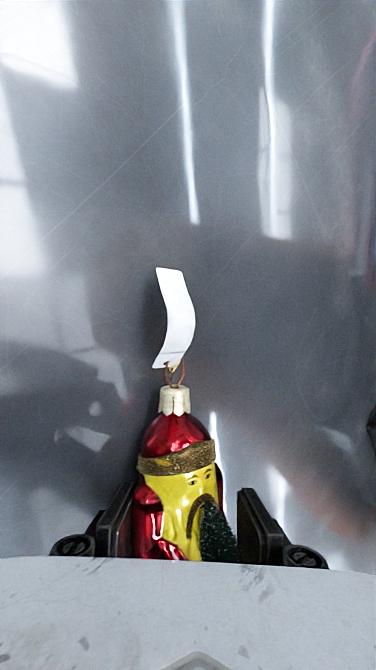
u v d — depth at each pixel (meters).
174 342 0.105
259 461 0.187
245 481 0.180
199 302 0.136
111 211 0.104
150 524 0.099
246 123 0.139
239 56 0.131
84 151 0.096
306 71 0.162
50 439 0.102
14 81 0.082
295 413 0.208
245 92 0.136
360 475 0.316
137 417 0.123
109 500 0.120
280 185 0.162
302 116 0.166
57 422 0.102
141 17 0.101
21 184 0.086
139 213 0.111
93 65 0.094
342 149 0.198
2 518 0.095
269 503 0.202
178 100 0.115
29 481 0.099
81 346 0.104
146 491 0.103
